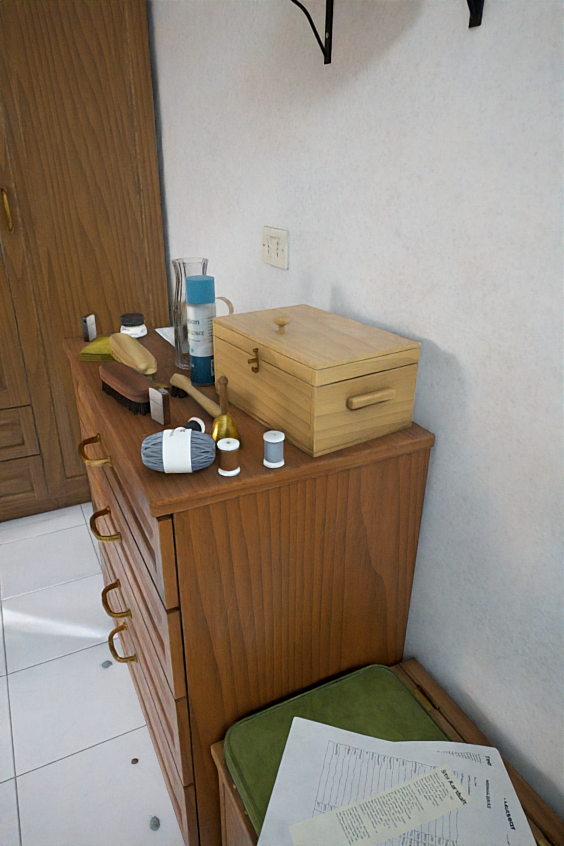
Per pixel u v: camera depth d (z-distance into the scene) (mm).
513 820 732
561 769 776
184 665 835
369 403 795
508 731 858
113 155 1773
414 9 765
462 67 711
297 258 1174
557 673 751
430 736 838
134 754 1296
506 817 735
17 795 1212
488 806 746
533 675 791
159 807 1190
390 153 860
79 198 1776
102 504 1256
